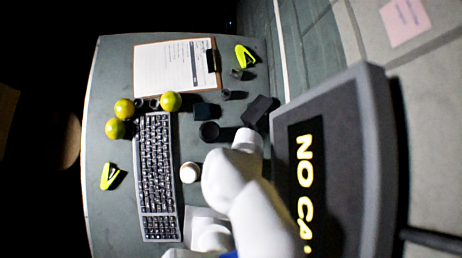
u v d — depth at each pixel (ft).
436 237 0.443
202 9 4.017
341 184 0.766
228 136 2.252
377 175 0.589
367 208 0.609
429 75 0.576
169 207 1.922
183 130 2.146
